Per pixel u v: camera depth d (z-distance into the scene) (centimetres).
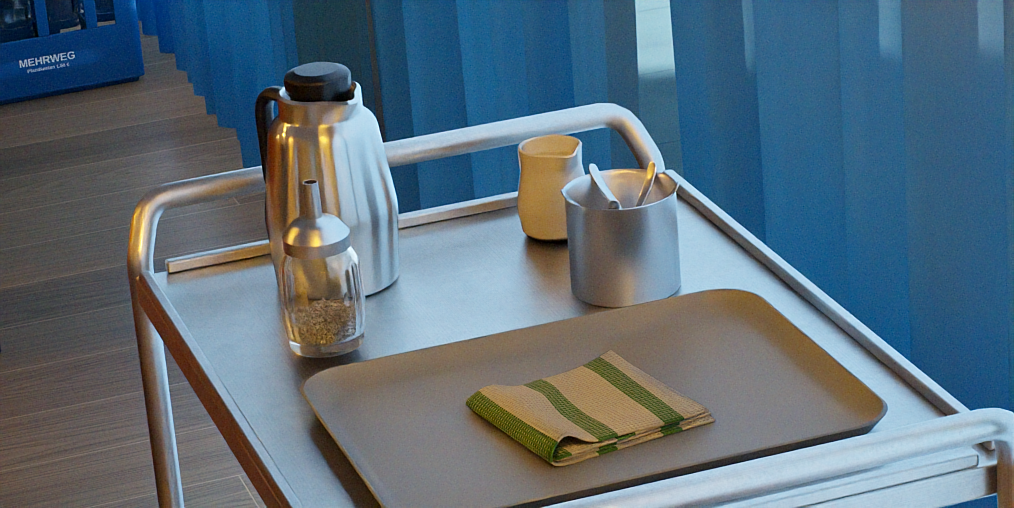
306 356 261.1
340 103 266.6
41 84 609.5
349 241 259.3
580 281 267.1
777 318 256.4
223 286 278.0
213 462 442.3
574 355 255.8
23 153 580.1
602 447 237.2
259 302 273.6
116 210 546.2
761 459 219.2
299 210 269.0
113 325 494.9
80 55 610.3
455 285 273.8
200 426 454.6
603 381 247.7
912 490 229.6
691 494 216.7
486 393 246.2
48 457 448.4
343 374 253.0
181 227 535.4
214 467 440.6
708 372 250.3
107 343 487.9
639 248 263.8
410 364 254.5
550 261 277.5
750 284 268.7
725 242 278.6
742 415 241.9
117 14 610.2
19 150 581.9
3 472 444.6
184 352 263.5
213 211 541.8
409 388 252.0
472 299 270.4
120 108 601.4
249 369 259.4
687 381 249.0
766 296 265.8
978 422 223.2
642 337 258.3
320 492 235.7
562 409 243.6
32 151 580.8
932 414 240.4
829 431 237.9
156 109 599.1
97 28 609.7
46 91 610.3
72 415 462.1
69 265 522.1
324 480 237.6
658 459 235.5
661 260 265.3
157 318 273.9
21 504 433.9
